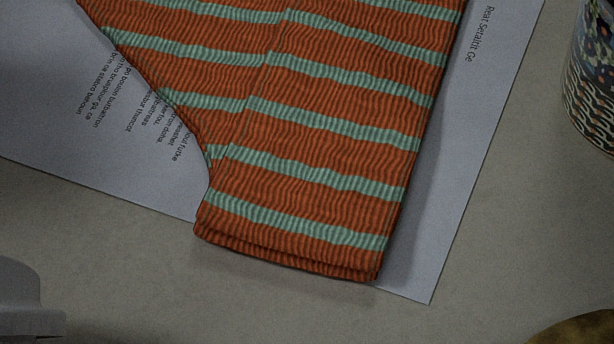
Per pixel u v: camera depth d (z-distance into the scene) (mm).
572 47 455
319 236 444
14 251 464
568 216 465
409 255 457
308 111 478
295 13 506
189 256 460
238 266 457
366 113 477
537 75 503
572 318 432
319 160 465
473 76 502
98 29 522
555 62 506
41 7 530
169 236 465
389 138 470
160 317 446
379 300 448
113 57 513
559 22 518
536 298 446
